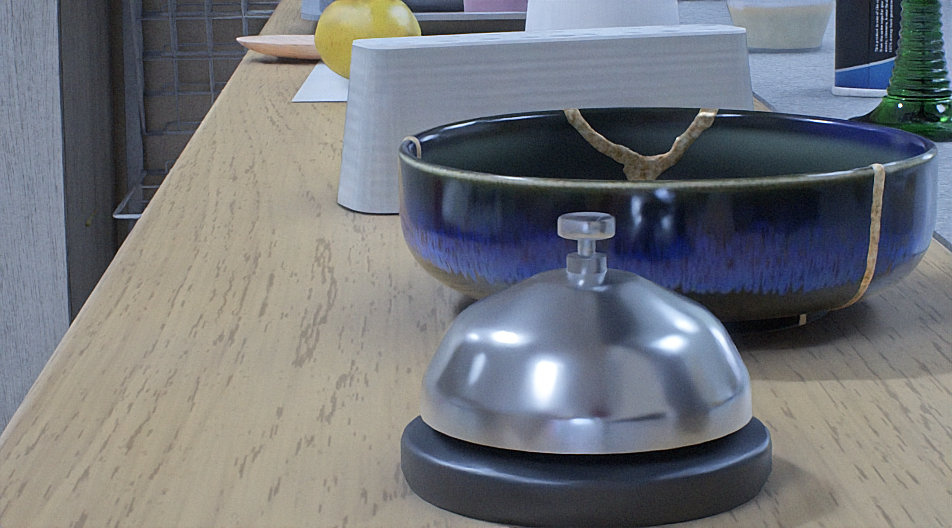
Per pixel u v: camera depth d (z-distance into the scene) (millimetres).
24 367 2851
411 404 605
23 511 512
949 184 960
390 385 626
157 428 583
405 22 1303
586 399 497
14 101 2790
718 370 512
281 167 1021
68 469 546
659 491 496
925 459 547
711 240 636
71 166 2869
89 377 637
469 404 507
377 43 898
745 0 1496
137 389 623
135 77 3251
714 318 527
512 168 779
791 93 1281
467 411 507
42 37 2776
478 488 502
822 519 501
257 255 815
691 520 502
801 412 592
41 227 2819
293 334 689
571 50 917
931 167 681
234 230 865
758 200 636
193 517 507
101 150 3160
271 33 1673
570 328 505
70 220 2855
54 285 2833
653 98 932
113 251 3280
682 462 503
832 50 1520
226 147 1086
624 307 511
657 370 501
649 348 503
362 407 602
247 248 828
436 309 722
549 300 514
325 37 1312
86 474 541
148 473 542
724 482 504
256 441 570
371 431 579
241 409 601
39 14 2771
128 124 3263
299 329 695
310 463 550
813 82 1335
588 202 639
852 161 760
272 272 784
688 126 791
